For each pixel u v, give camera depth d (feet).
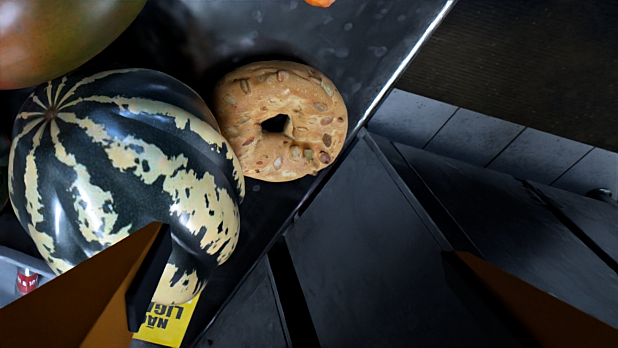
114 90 0.544
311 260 4.057
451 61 3.703
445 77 3.779
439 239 2.820
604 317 2.485
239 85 0.724
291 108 0.721
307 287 4.004
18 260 0.924
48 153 0.493
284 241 4.981
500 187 3.489
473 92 3.798
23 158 0.517
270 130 0.840
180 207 0.498
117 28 0.517
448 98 3.871
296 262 4.279
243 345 4.576
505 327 0.186
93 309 0.208
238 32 0.753
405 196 3.191
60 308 0.211
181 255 0.512
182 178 0.505
